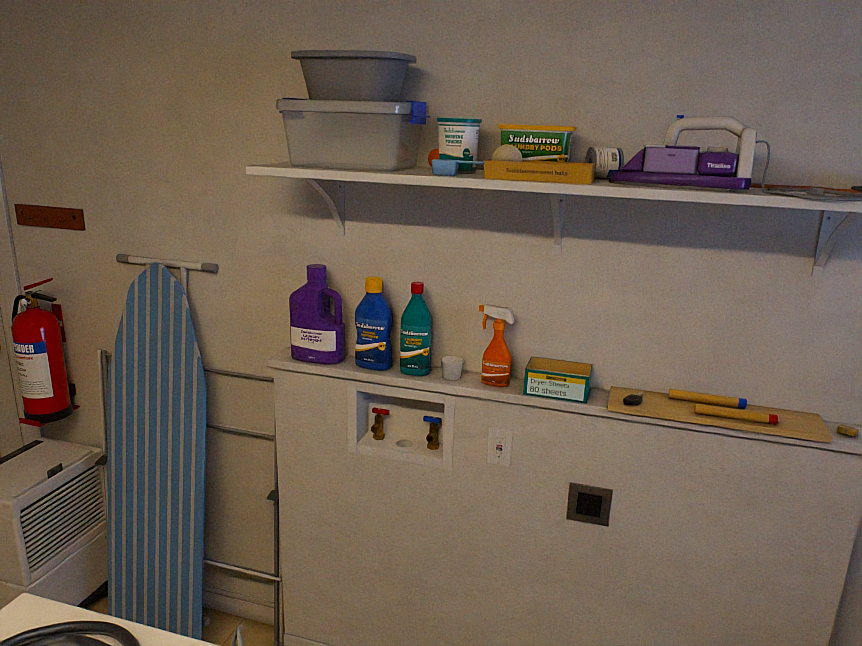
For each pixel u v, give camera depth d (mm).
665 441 1742
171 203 2109
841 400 1692
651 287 1752
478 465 1923
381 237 1934
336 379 1982
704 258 1694
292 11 1827
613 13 1601
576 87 1671
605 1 1599
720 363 1754
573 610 1965
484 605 2052
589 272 1788
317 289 1930
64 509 2299
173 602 2267
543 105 1705
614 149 1577
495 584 2019
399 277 1952
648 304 1766
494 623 2060
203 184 2057
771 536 1730
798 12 1493
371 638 2221
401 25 1753
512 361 1922
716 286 1704
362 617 2207
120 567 2313
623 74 1632
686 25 1564
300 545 2199
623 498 1821
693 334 1754
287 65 1873
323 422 2038
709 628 1853
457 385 1861
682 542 1806
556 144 1565
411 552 2077
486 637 2083
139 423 2211
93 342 2362
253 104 1936
